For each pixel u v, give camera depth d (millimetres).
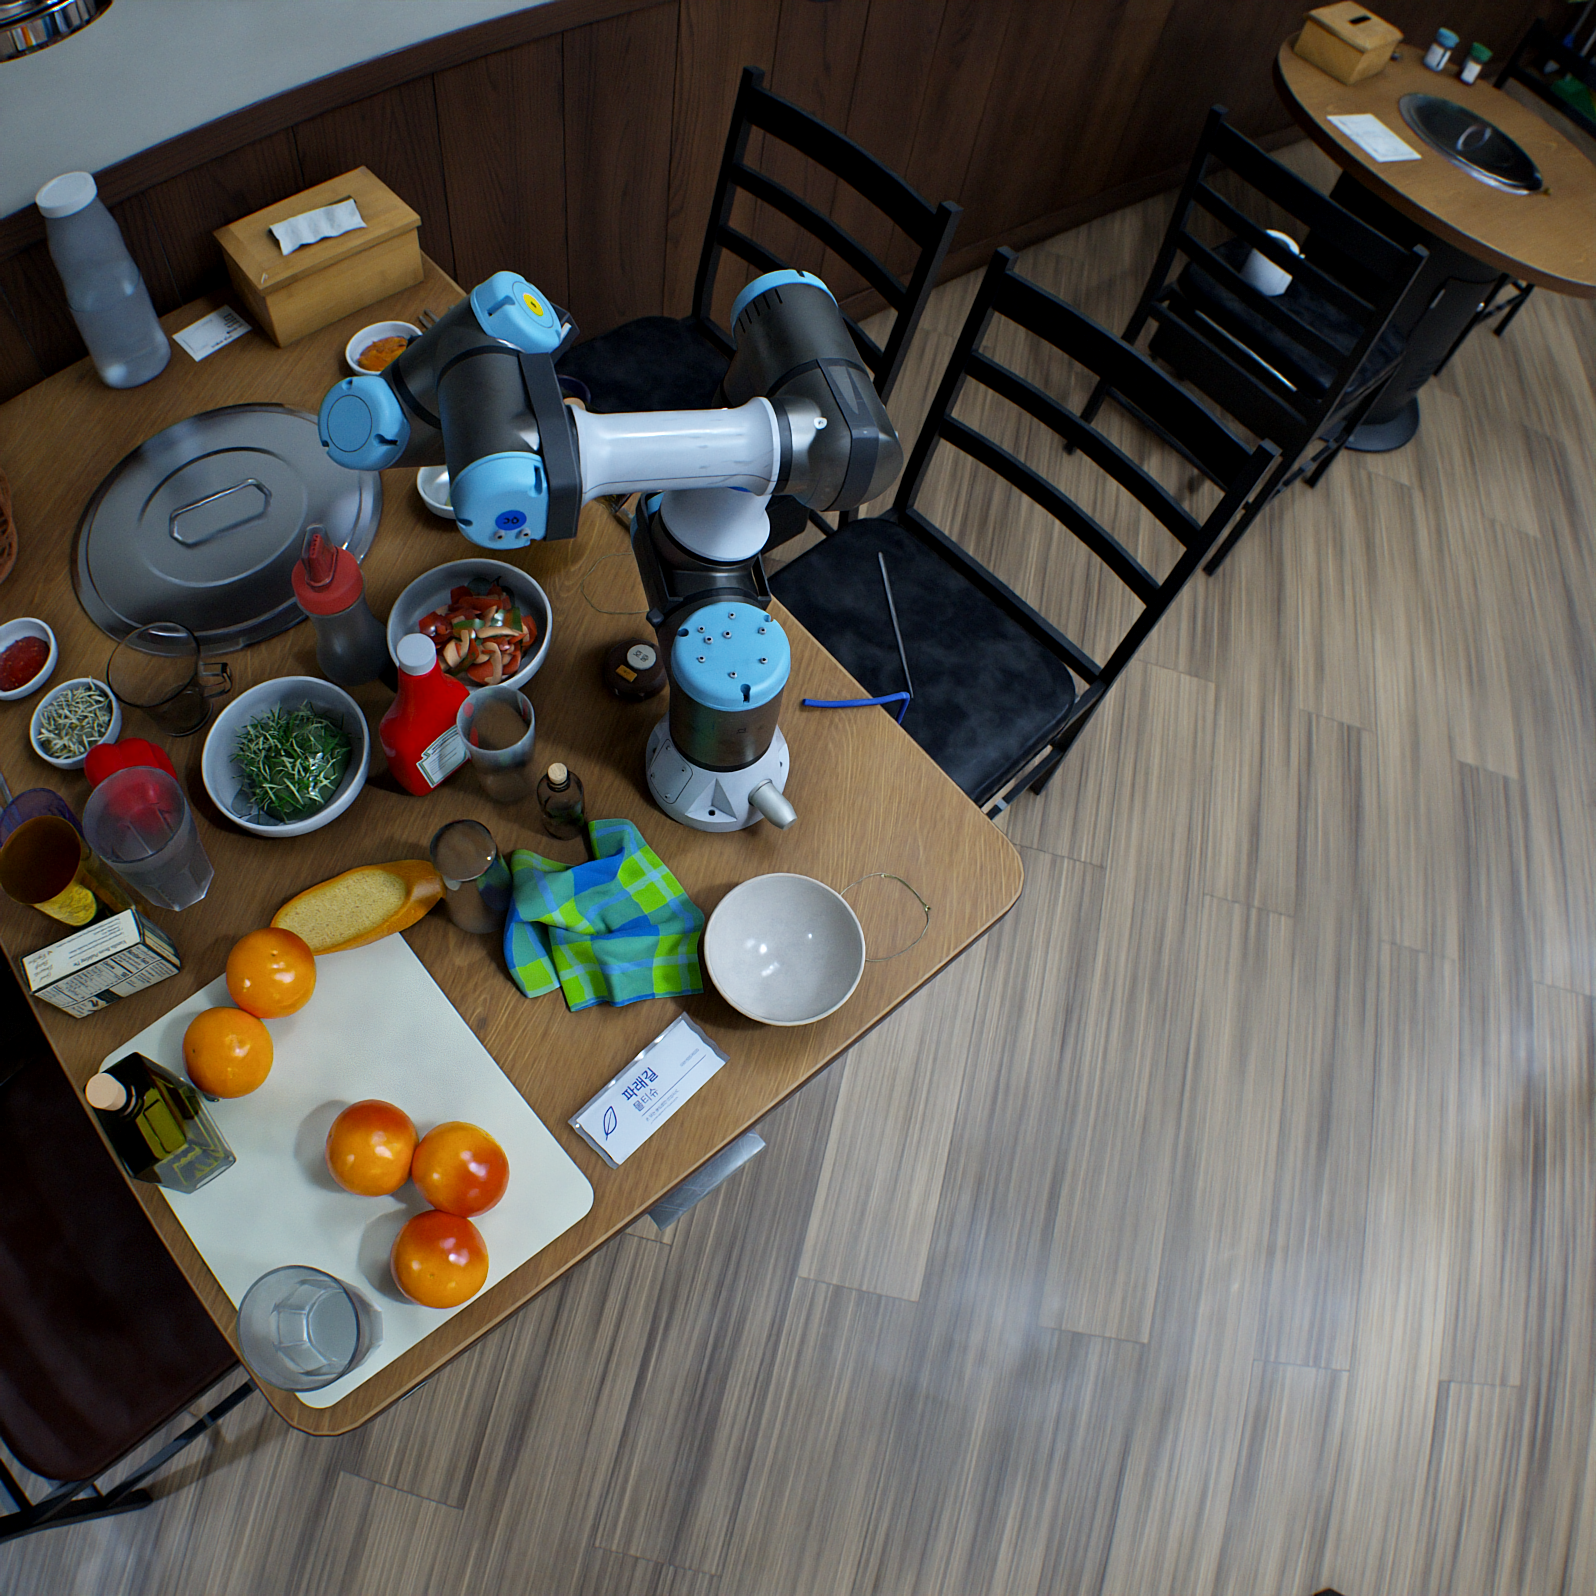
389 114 1232
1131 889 1844
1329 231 1498
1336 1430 1479
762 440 660
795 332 699
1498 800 2034
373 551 1088
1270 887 1879
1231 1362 1516
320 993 888
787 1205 1557
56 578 1030
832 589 1465
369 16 1095
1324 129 1772
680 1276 1494
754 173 1484
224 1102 837
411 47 1165
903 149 1978
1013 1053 1697
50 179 978
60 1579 1163
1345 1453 1464
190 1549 1222
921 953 975
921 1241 1555
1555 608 2305
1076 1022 1730
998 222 2412
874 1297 1512
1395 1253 1614
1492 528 2387
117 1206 1019
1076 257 2593
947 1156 1615
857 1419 1433
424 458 720
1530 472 2514
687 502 852
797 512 1683
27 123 908
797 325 701
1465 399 2601
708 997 935
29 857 779
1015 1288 1539
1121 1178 1628
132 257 1135
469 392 618
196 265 1211
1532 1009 1838
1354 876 1911
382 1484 1310
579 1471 1357
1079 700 1500
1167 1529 1397
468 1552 1286
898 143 1954
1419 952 1860
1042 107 2141
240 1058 794
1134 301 2544
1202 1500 1419
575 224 1611
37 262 1045
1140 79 2276
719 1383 1435
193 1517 1243
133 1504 1170
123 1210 1019
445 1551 1282
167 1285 994
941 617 1468
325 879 935
